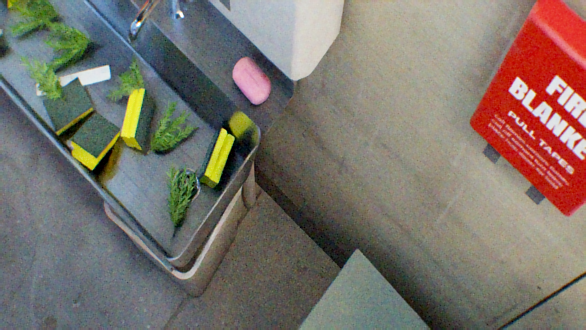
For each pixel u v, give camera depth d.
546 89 0.934
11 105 2.592
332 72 1.493
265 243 2.496
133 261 2.475
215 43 1.710
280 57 1.221
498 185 1.301
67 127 1.829
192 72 1.737
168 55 1.776
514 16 0.965
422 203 1.603
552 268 1.359
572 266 1.298
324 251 2.476
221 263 2.478
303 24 1.106
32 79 1.883
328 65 1.485
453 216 1.530
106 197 1.621
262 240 2.498
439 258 1.747
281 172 2.226
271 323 2.436
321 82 1.566
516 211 1.316
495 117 1.066
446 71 1.178
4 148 2.556
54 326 2.422
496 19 0.997
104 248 2.483
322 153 1.854
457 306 1.879
